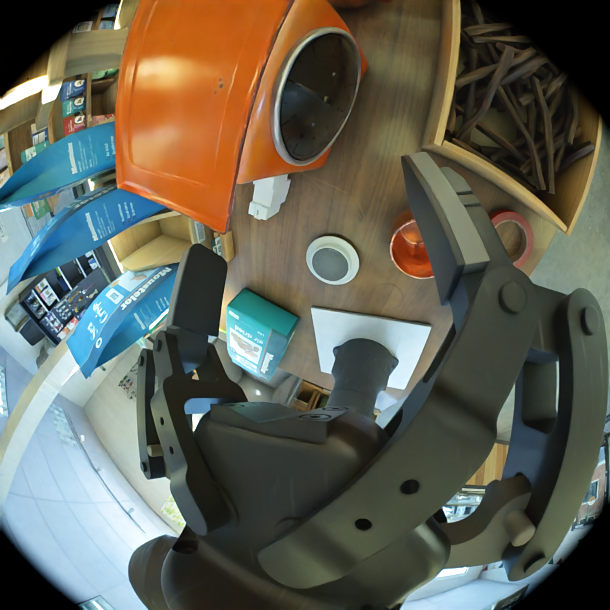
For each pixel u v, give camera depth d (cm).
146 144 9.4
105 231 23.7
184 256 7.6
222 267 9.0
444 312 35.7
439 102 9.6
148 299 39.4
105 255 291.4
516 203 16.1
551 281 53.7
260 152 14.0
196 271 7.7
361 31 7.9
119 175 11.8
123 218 26.0
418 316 39.5
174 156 9.7
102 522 92.4
